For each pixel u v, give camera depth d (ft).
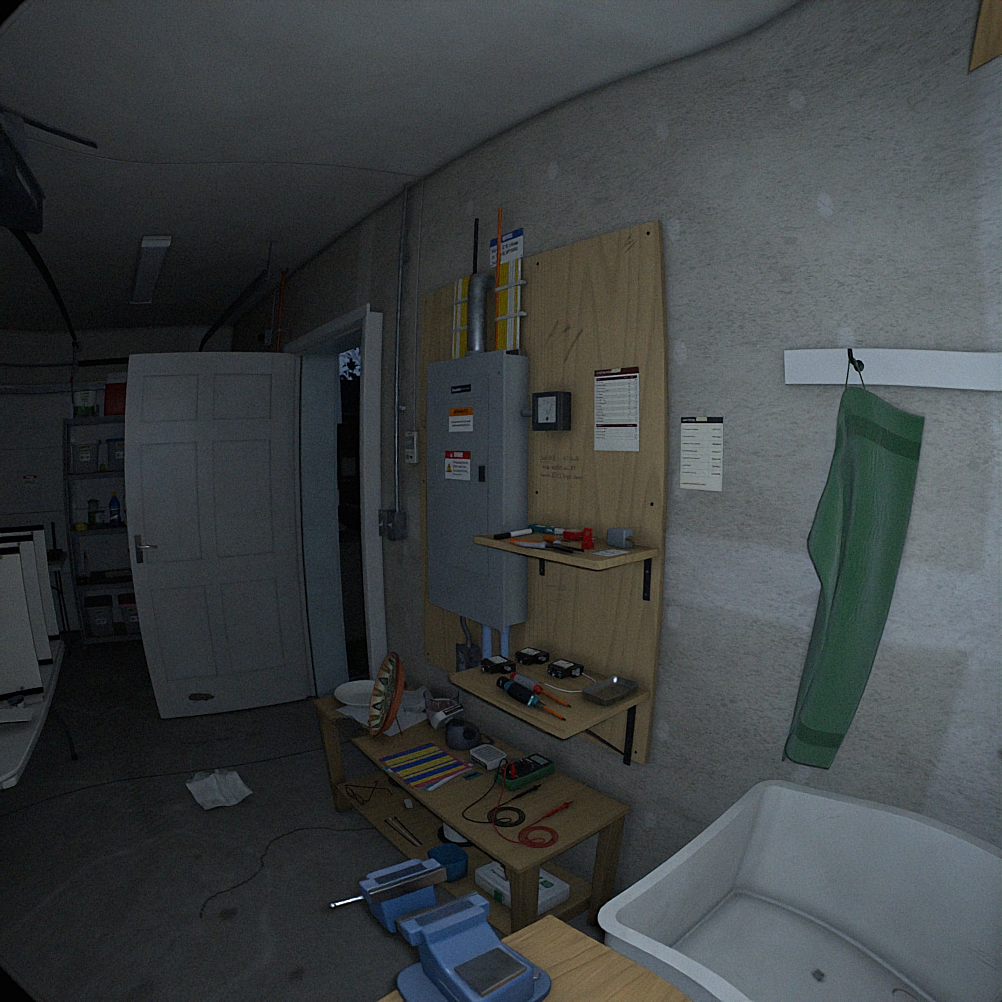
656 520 4.277
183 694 8.605
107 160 4.305
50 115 3.663
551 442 5.079
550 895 4.374
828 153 2.842
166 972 3.472
